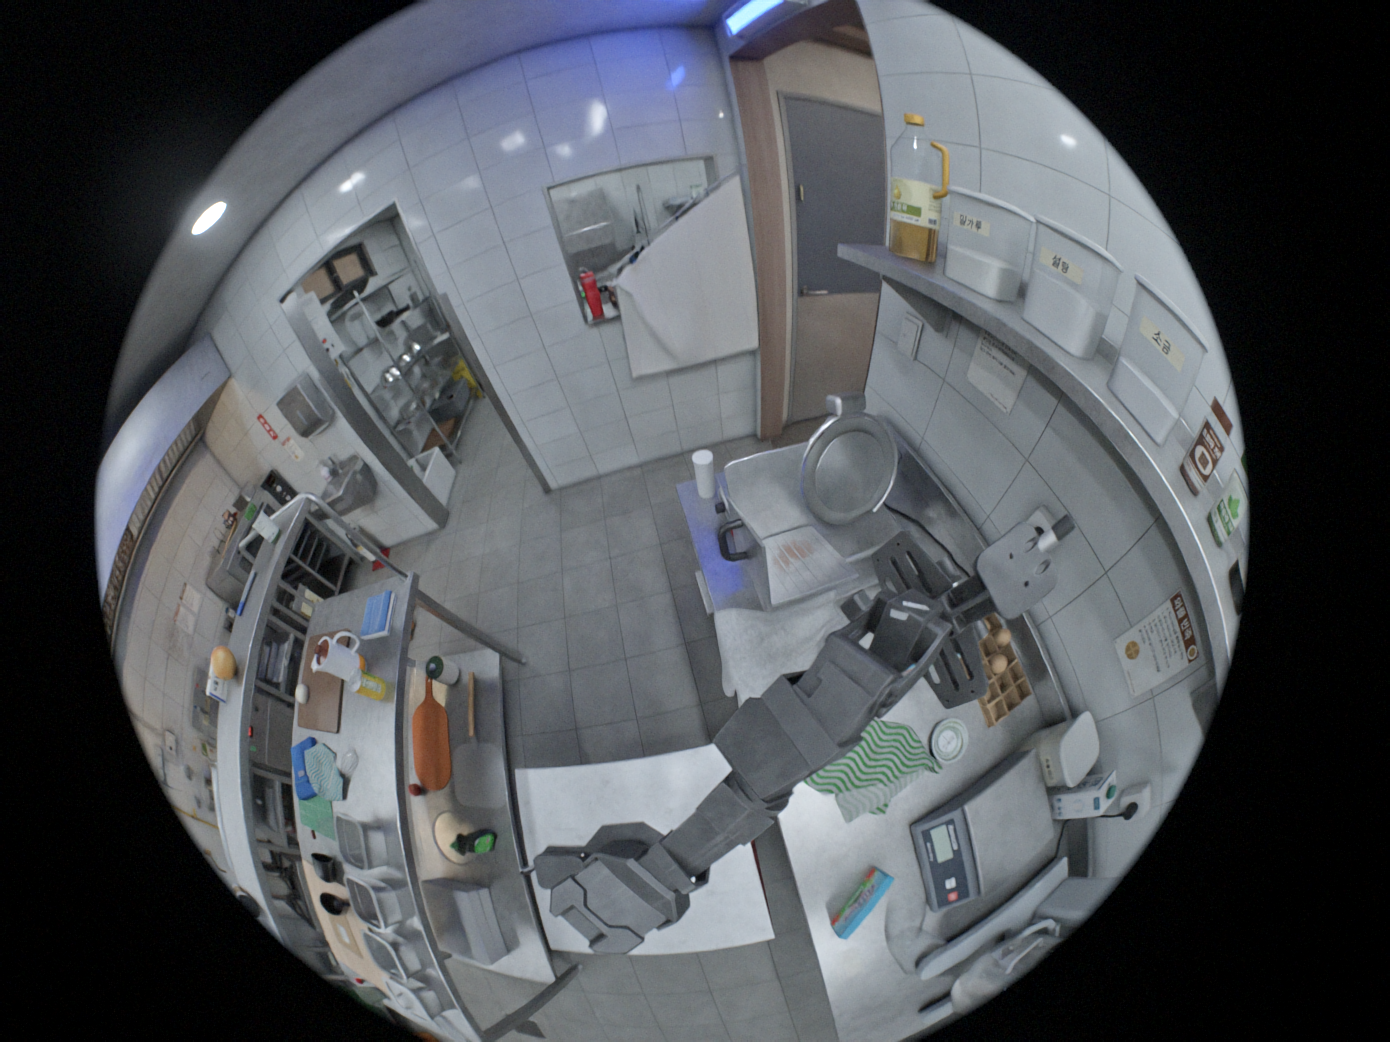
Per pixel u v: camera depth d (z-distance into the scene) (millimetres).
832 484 700
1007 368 453
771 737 176
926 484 812
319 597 1760
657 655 1583
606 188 2701
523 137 768
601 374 1823
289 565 1619
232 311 561
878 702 145
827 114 785
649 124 841
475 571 2070
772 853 942
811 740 156
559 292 1413
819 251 1447
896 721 535
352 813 469
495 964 461
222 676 234
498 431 3066
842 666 167
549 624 1766
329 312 1533
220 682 240
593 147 892
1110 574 277
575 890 182
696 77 646
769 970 527
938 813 365
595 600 1816
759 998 401
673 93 716
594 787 569
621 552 1979
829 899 337
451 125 588
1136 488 203
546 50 400
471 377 3466
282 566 485
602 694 1499
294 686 1416
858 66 463
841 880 359
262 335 820
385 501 2039
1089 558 334
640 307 1454
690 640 1603
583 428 2072
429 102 429
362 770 566
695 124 861
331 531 2053
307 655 810
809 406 2318
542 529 2189
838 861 388
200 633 685
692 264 1361
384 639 839
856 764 497
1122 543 246
